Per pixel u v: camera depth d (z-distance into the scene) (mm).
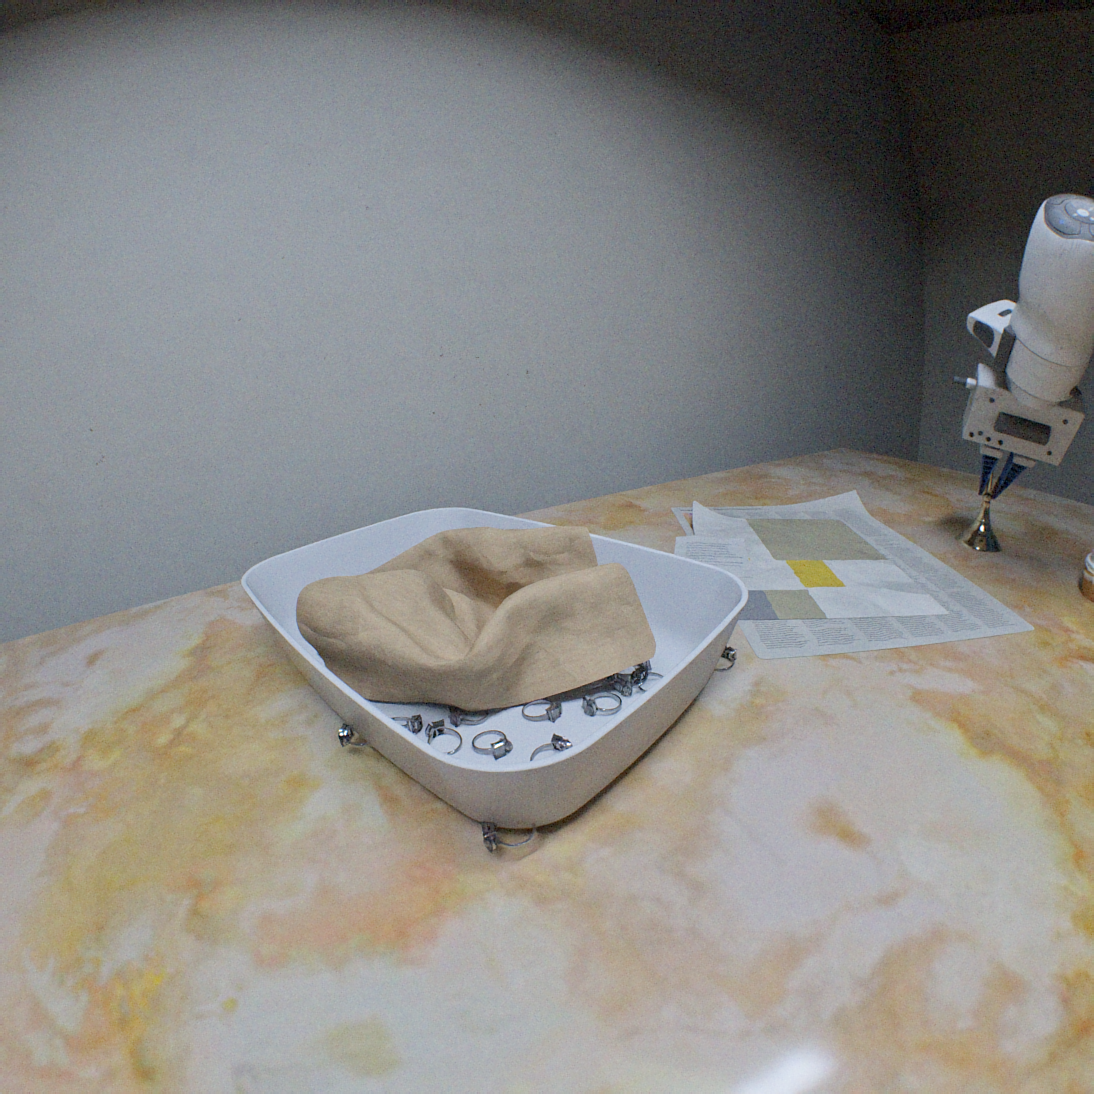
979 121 1193
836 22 1086
